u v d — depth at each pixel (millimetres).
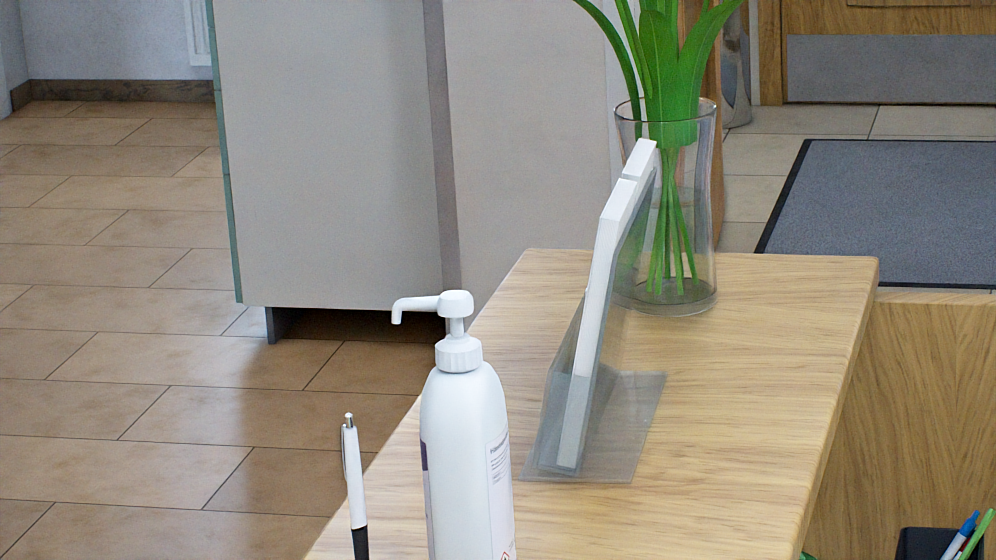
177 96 7353
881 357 2284
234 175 5133
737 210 5967
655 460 1866
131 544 4303
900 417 2300
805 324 2133
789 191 6085
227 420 4842
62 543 4324
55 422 4888
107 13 7328
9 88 7343
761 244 5695
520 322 2184
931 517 2328
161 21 7291
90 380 5106
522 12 4676
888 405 2299
